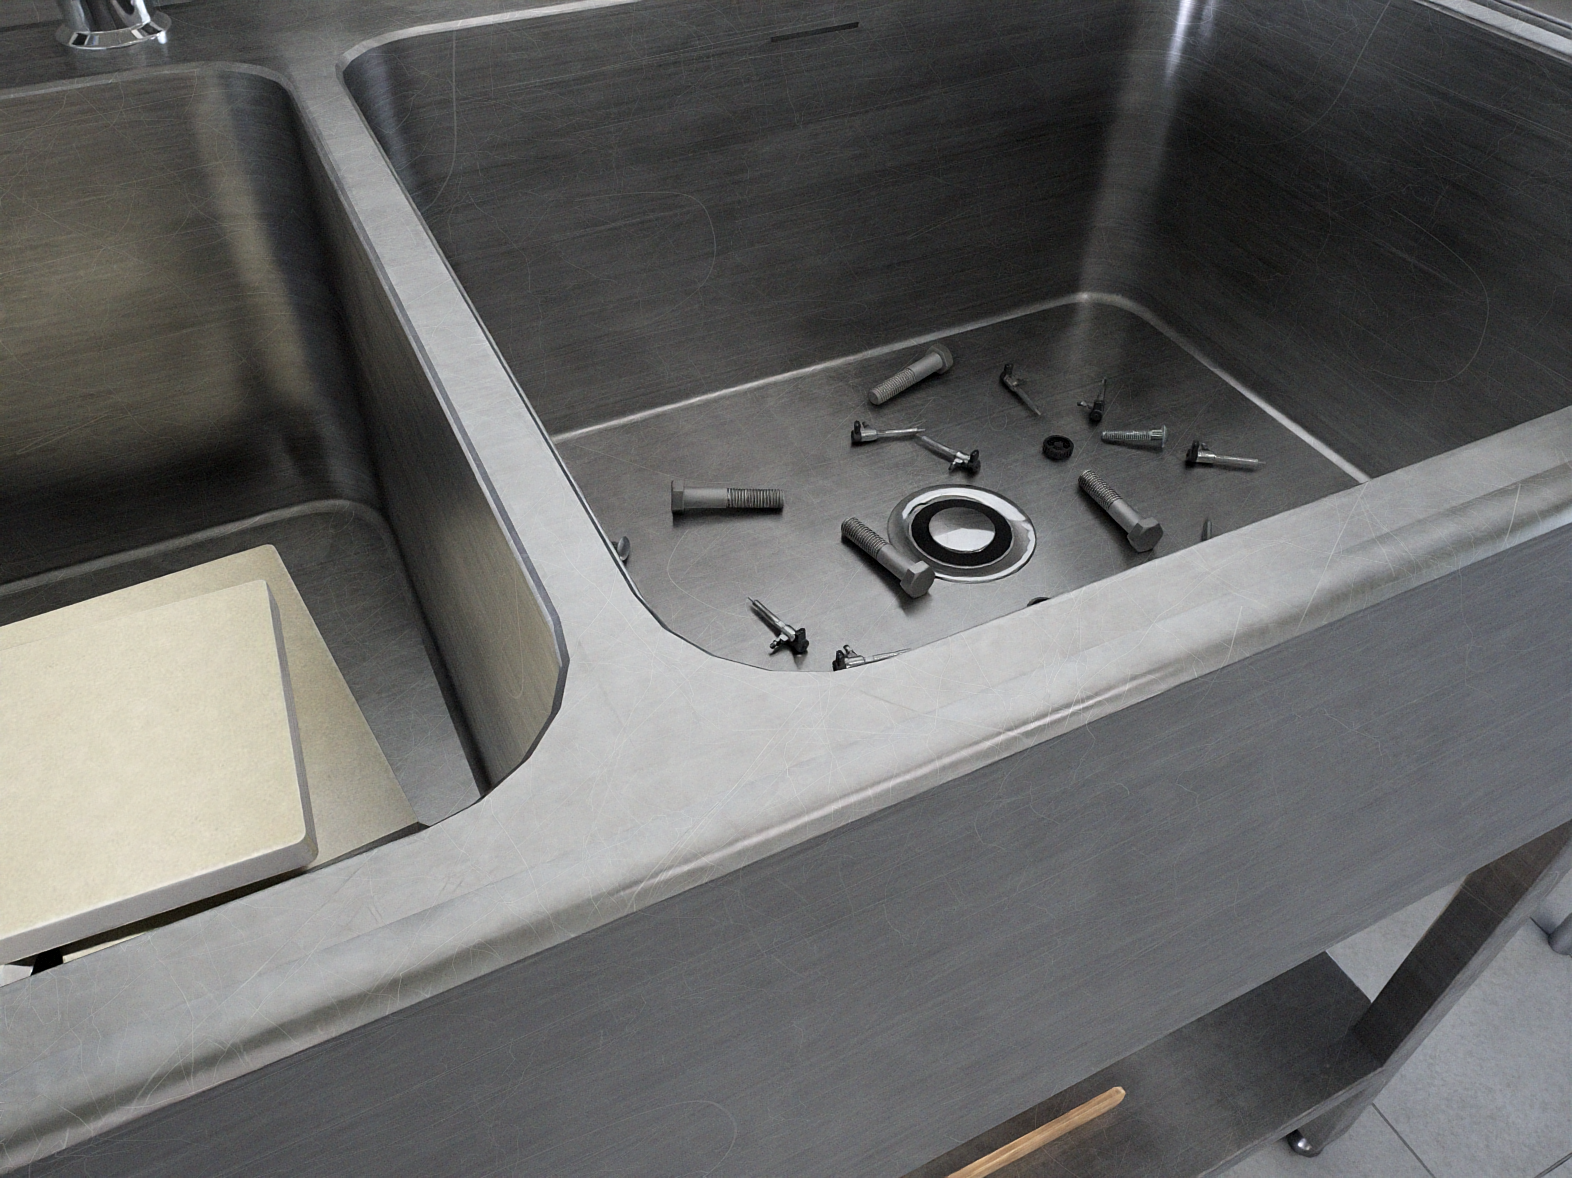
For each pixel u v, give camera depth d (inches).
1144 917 16.12
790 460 30.59
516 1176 12.50
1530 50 23.78
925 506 29.32
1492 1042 45.60
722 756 10.79
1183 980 18.83
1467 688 16.06
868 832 10.67
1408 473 13.82
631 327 30.21
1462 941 32.26
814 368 33.52
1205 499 29.59
